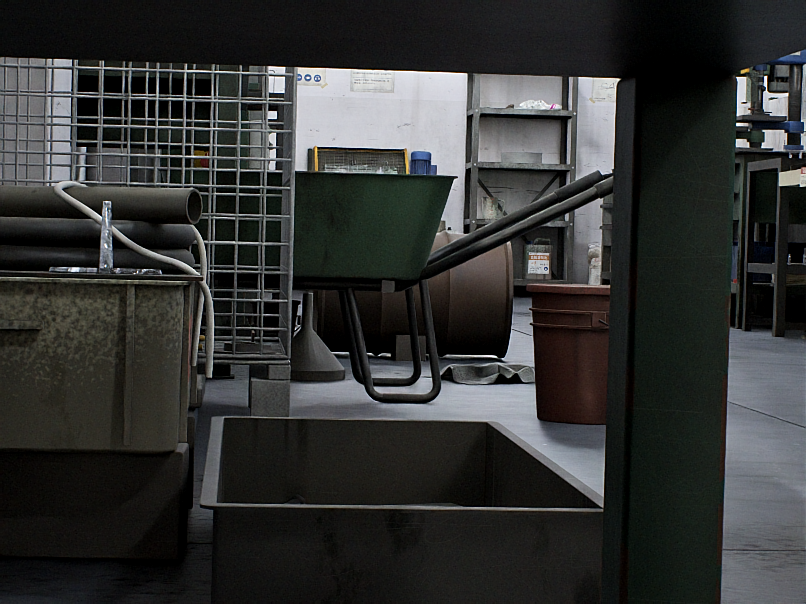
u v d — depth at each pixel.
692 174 0.700
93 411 1.946
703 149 0.700
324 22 0.570
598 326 3.617
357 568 1.621
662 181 0.699
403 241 4.020
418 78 12.632
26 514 1.984
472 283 5.478
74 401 1.943
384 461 2.402
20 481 1.982
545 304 3.671
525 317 8.968
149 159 6.693
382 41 0.620
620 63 0.673
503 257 5.522
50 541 1.986
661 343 0.701
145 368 1.948
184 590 1.834
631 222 0.700
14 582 1.852
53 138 3.964
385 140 12.627
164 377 1.951
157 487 1.988
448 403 4.050
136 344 1.946
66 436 1.945
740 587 1.931
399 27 0.578
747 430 3.621
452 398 4.183
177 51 0.672
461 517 1.627
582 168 12.751
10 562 1.963
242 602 1.613
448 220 12.684
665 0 0.499
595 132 12.750
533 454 2.050
